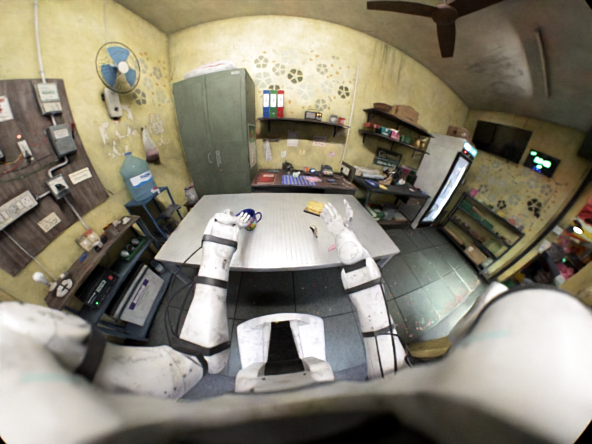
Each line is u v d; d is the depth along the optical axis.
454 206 1.488
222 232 0.320
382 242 0.722
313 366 0.159
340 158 1.688
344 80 1.027
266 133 1.437
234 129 1.002
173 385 0.055
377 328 0.180
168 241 0.615
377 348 0.147
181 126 0.886
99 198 0.422
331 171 1.597
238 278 1.174
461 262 1.179
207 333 0.162
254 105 1.171
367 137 1.481
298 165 1.739
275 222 0.844
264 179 1.326
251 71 0.940
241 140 1.076
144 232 0.876
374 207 1.851
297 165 1.738
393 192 1.338
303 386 0.066
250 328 0.566
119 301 0.401
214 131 0.983
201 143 1.032
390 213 1.676
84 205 0.308
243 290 1.077
